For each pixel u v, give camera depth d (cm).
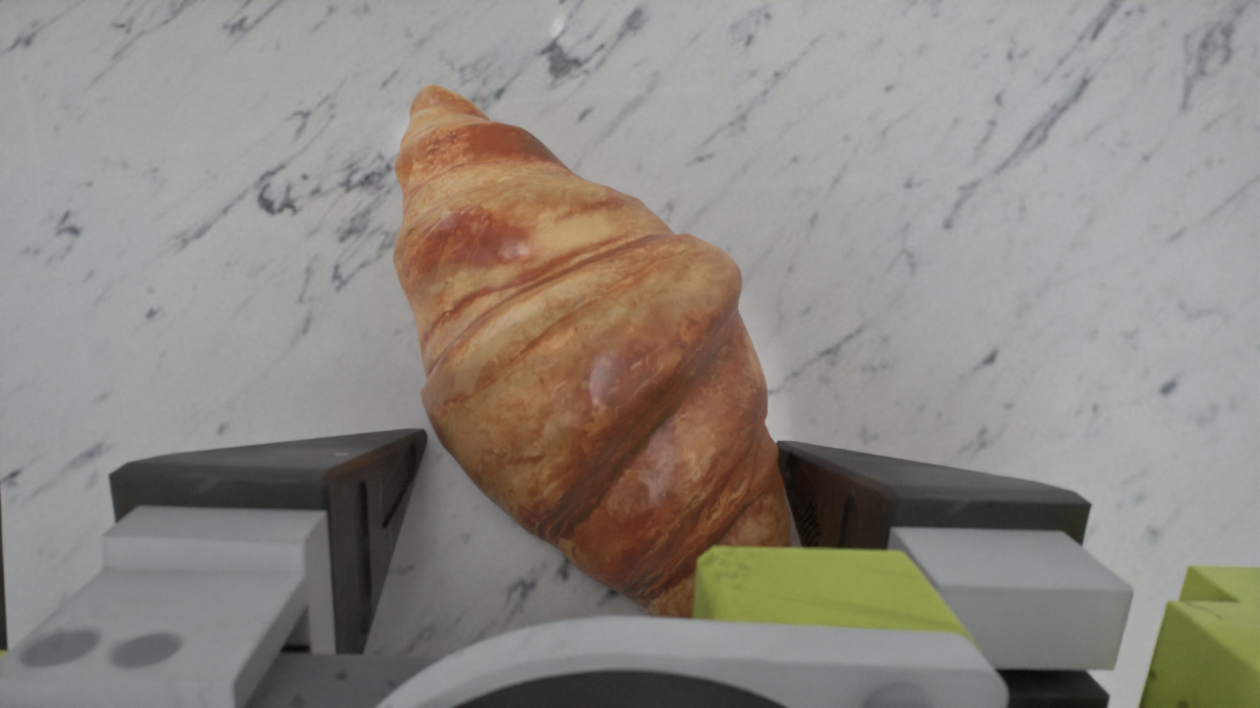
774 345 16.7
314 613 9.2
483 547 16.1
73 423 16.8
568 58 18.2
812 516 13.4
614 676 6.0
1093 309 16.7
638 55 18.1
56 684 7.0
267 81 18.3
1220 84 17.6
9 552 16.3
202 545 8.7
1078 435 16.2
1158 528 15.8
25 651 7.4
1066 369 16.5
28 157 18.1
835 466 12.2
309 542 8.9
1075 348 16.5
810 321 16.8
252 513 9.4
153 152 18.0
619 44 18.2
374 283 17.2
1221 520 15.8
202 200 17.7
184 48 18.5
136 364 17.0
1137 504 15.9
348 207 17.6
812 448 14.5
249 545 8.7
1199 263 16.8
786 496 16.1
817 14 18.2
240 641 7.6
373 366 16.9
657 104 17.9
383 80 18.2
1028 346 16.6
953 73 17.8
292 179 17.8
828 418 16.4
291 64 18.3
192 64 18.4
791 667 6.1
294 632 9.1
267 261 17.4
